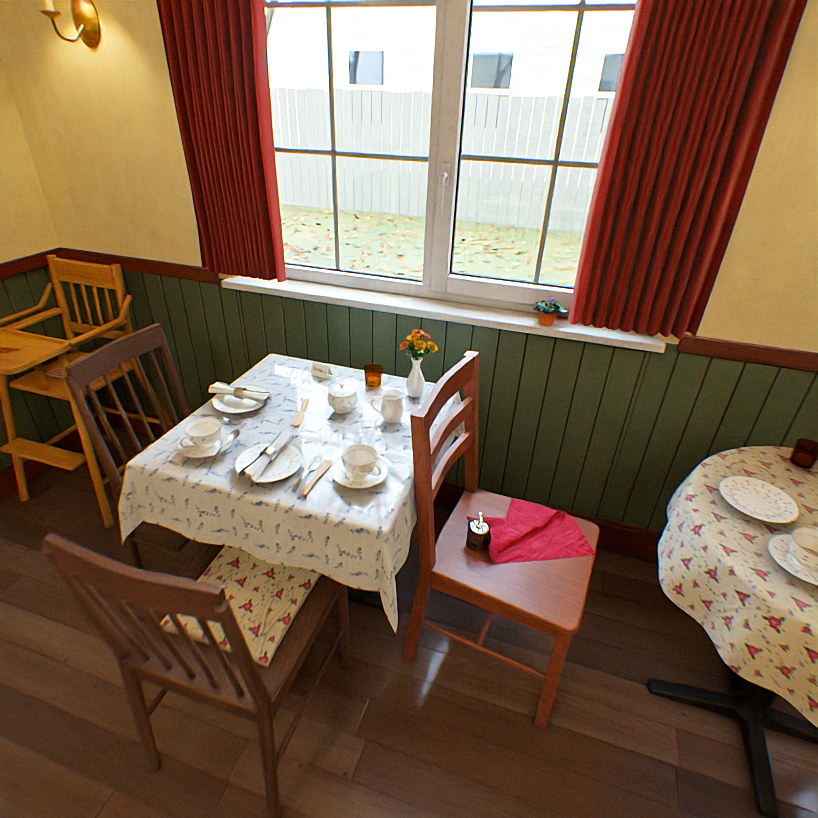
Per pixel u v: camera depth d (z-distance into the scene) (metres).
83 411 1.565
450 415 1.461
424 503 1.325
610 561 2.079
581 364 1.812
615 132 1.369
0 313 2.121
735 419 1.735
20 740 1.453
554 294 1.775
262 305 2.121
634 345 1.671
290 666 1.187
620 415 1.857
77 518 2.199
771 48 1.196
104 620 1.103
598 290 1.597
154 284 2.247
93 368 1.589
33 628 1.751
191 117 1.720
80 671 1.628
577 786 1.395
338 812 1.329
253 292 2.102
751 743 1.456
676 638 1.790
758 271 1.504
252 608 1.289
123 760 1.417
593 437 1.934
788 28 1.217
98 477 2.073
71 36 1.819
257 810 1.327
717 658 1.730
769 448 1.477
